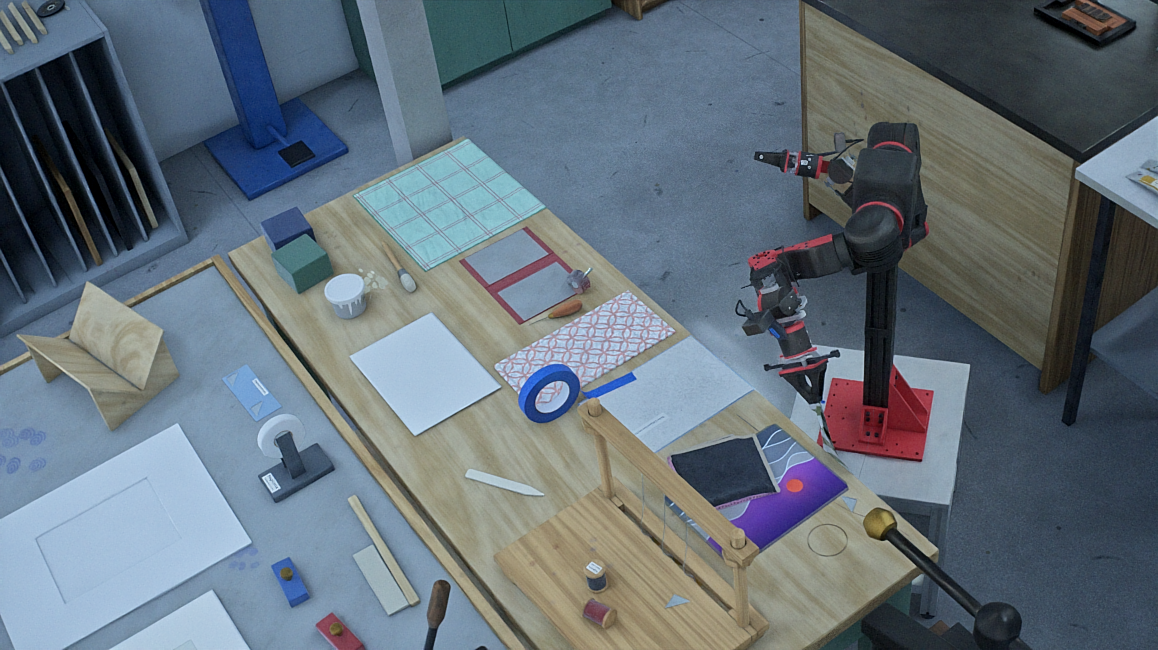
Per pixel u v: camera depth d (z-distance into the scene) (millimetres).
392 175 3408
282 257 3112
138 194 4666
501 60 5376
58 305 4559
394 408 2808
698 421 2704
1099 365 3892
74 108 4801
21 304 4528
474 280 3084
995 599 3353
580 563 2422
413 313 3024
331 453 2740
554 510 2578
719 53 5280
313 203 4845
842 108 4025
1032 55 3519
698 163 4781
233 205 4889
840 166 3034
